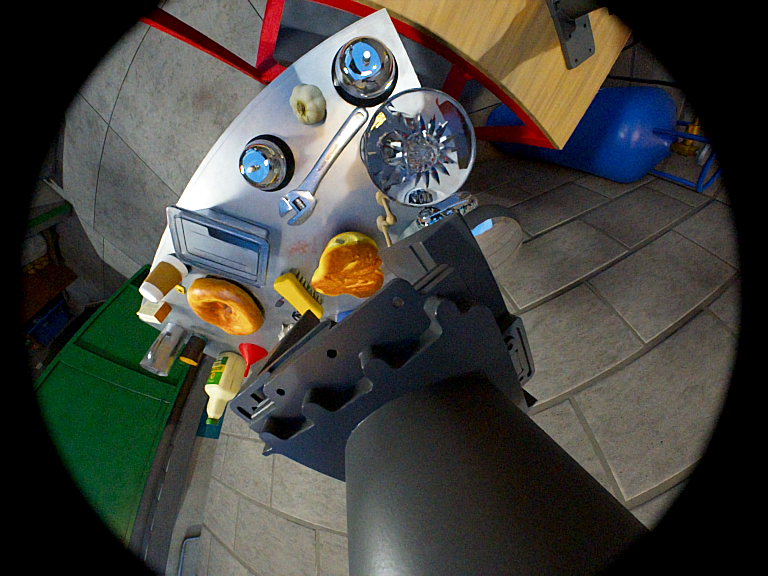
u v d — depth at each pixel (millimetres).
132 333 763
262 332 495
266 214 252
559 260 349
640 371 144
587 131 283
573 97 146
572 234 361
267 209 247
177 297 344
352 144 200
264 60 371
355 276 311
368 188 249
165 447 692
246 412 53
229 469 406
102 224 645
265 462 381
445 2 84
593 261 292
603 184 371
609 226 301
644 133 156
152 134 467
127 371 635
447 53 145
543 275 355
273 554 188
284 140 181
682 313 123
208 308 344
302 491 292
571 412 186
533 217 471
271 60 379
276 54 330
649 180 259
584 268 299
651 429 94
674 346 117
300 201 238
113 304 694
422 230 72
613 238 282
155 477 520
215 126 576
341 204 262
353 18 281
